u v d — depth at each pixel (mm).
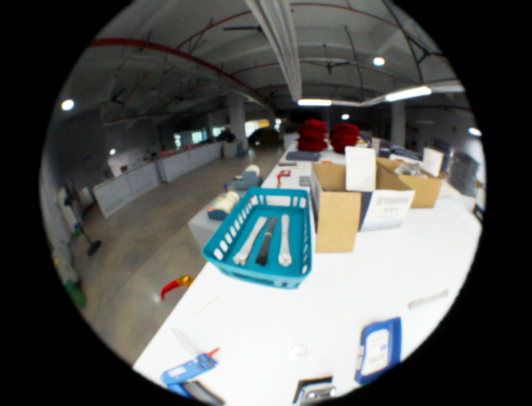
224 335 111
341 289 171
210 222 610
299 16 1346
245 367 52
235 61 4159
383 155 1105
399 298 83
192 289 195
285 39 547
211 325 126
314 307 153
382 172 385
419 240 168
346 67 3901
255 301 181
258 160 5315
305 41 2127
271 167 4203
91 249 656
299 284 189
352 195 257
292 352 77
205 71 3652
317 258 259
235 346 92
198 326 119
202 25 1418
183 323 115
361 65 2600
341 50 2649
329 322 116
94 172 2446
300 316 142
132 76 2072
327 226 269
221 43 2603
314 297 173
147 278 805
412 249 162
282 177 763
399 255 175
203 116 13299
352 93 6421
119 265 781
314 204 379
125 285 580
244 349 88
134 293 558
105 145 4642
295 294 187
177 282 817
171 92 5102
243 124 7131
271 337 110
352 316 109
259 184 906
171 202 2484
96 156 2599
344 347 57
